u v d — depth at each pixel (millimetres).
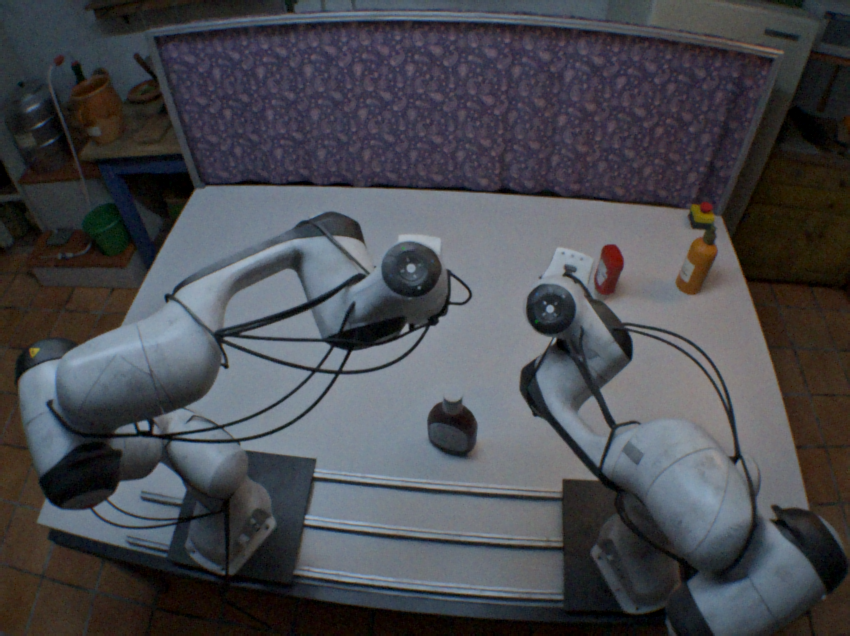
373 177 1906
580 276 862
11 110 2142
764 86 1412
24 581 1732
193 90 1670
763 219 2238
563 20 1361
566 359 774
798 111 2068
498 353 1466
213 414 1368
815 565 471
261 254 660
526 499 1214
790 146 1994
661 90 1512
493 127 1696
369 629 1689
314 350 1487
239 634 1670
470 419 1184
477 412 1358
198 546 1073
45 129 2272
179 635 1656
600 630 1653
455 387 1125
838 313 2451
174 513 1201
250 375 1441
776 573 486
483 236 1746
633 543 985
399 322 690
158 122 2100
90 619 1666
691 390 1372
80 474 548
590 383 679
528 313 757
